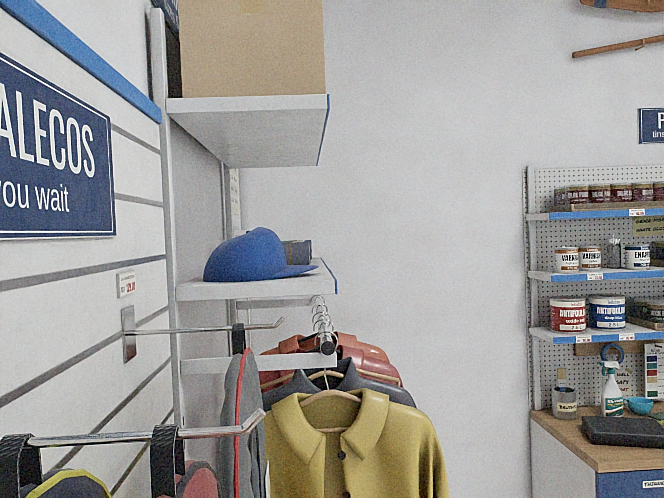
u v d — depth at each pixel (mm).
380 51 2565
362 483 1156
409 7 2565
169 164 1067
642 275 2369
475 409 2643
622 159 2640
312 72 1111
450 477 2647
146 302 887
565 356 2651
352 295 2595
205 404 1501
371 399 1159
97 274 682
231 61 1096
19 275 496
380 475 1167
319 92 1113
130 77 948
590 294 2556
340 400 1187
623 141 2638
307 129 1282
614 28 2618
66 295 591
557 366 2651
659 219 2653
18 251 496
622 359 2587
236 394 697
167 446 363
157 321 948
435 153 2593
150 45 1088
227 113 1078
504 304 2633
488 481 2657
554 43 2605
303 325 2588
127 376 779
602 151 2634
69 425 585
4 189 466
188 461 429
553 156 2623
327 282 1081
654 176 2645
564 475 2306
